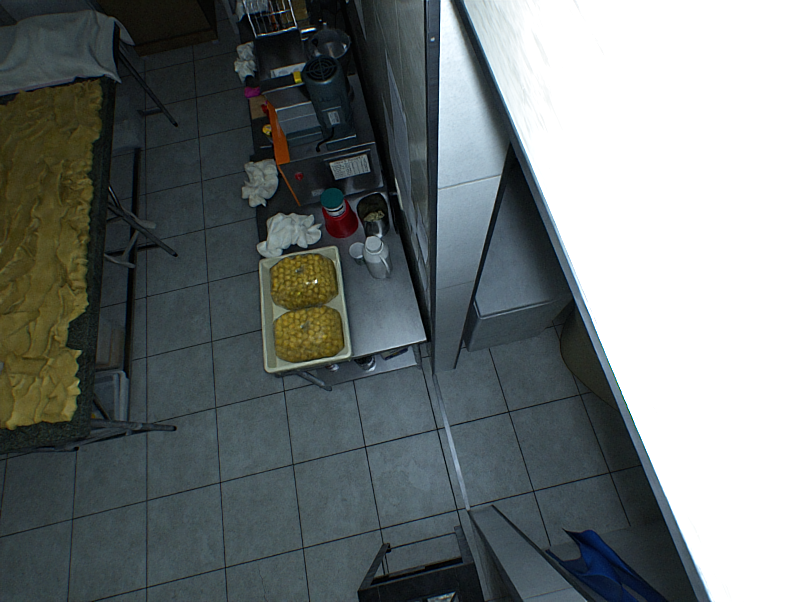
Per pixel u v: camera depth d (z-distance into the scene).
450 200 0.801
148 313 2.898
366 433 2.515
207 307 2.881
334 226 1.936
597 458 2.377
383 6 0.793
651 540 1.957
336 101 1.529
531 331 2.382
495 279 1.883
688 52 0.127
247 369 2.707
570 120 0.205
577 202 0.218
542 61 0.220
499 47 0.273
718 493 0.162
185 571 2.328
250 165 2.169
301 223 1.995
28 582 2.366
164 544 2.383
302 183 1.912
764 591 0.150
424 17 0.461
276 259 1.880
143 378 2.736
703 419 0.160
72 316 1.976
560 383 2.536
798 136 0.101
